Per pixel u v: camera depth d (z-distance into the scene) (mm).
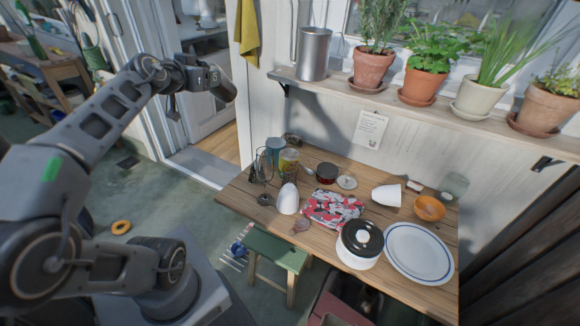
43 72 1555
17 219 241
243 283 1330
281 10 836
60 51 1673
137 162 2051
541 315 580
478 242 967
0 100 2419
